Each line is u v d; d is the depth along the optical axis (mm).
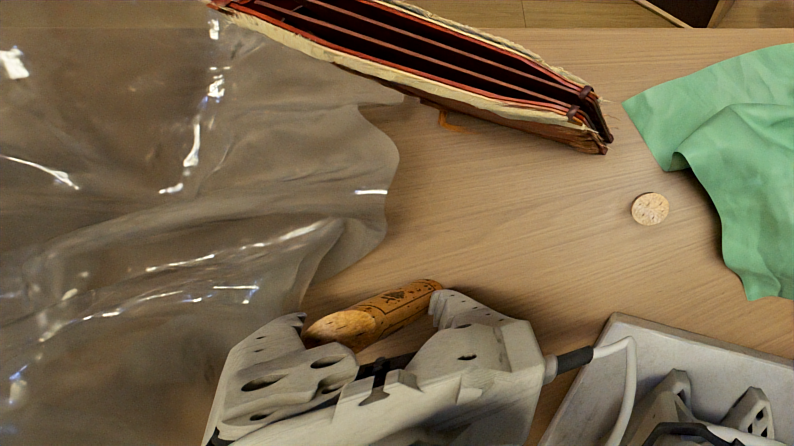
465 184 181
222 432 71
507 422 102
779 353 229
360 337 120
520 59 111
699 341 197
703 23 1178
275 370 83
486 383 95
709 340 206
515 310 176
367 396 78
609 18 1135
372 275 157
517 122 141
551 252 190
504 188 188
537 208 192
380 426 81
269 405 76
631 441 145
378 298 134
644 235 213
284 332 111
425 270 166
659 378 181
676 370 183
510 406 102
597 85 226
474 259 175
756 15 1421
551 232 192
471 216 179
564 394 175
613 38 240
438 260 169
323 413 75
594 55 230
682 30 266
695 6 1102
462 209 178
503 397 100
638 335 183
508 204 187
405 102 180
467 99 101
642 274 206
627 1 1181
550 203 196
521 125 148
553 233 192
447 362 95
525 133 200
